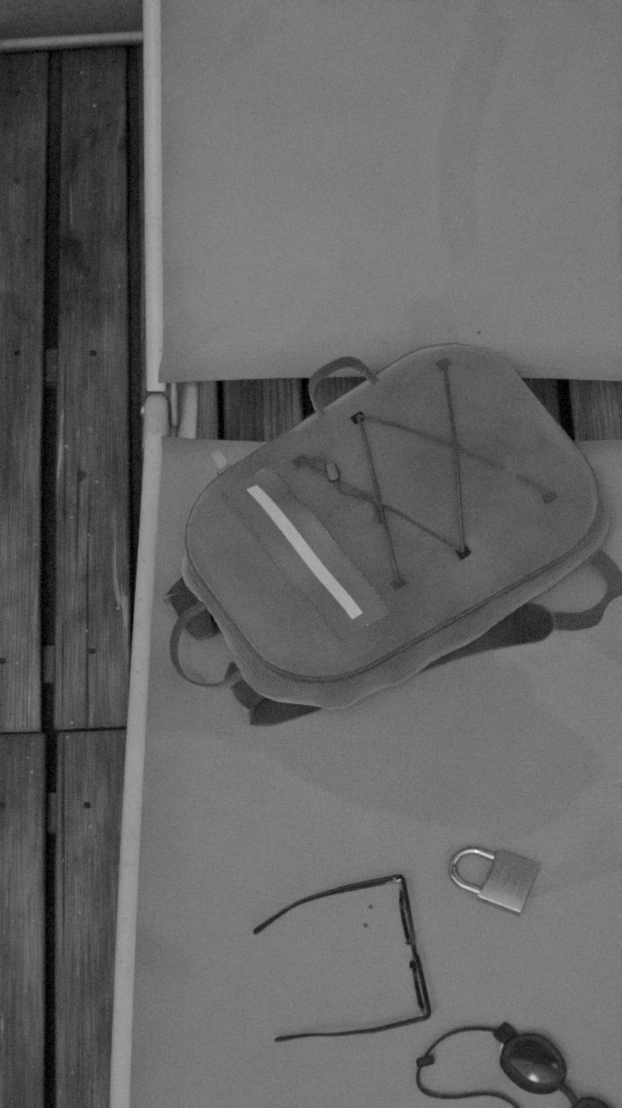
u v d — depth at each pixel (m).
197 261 2.515
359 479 2.316
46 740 2.694
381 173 2.501
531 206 2.500
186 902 2.249
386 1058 2.187
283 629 2.254
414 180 2.501
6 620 2.756
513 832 2.281
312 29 2.477
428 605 2.273
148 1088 2.174
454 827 2.284
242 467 2.347
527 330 2.521
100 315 2.932
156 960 2.222
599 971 2.214
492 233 2.507
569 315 2.516
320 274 2.519
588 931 2.231
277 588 2.276
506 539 2.301
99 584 2.773
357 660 2.255
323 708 2.348
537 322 2.519
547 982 2.212
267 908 2.248
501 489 2.292
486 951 2.226
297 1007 2.208
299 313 2.526
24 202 3.007
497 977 2.215
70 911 2.603
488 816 2.289
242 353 2.530
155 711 2.345
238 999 2.211
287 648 2.246
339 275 2.519
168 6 2.470
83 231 2.986
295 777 2.314
